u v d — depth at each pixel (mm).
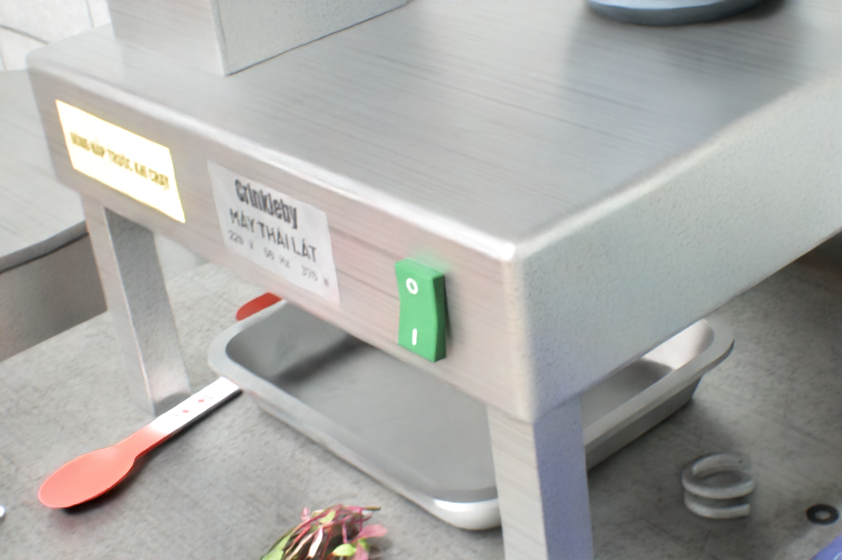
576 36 631
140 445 755
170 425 769
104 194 701
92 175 702
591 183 506
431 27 665
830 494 662
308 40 667
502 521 557
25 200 1082
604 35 628
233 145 585
